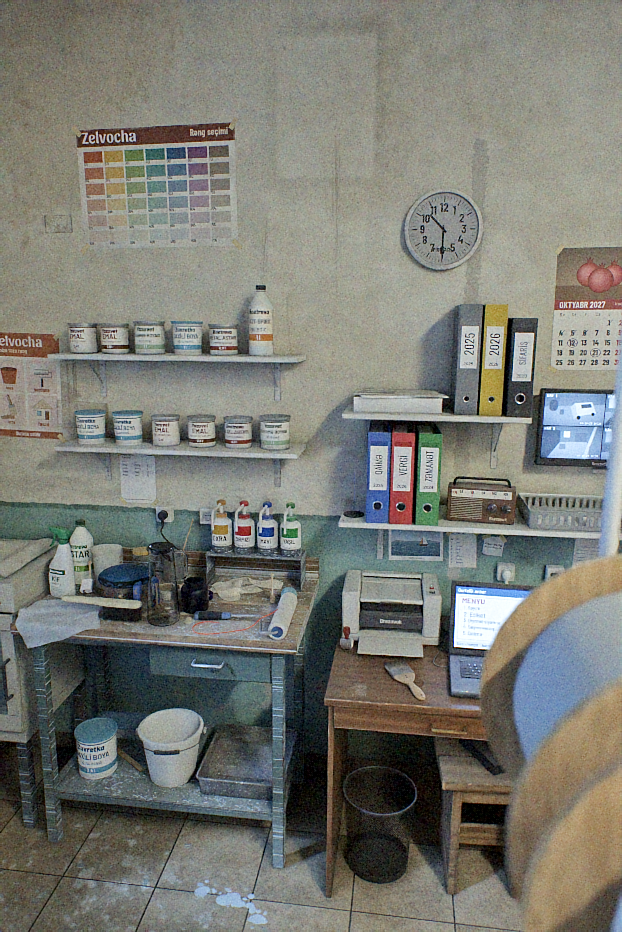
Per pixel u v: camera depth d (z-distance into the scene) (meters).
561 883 0.421
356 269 2.509
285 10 2.364
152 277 2.617
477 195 2.401
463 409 2.297
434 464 2.324
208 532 2.801
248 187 2.501
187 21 2.414
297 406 2.643
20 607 2.465
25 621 2.328
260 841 2.554
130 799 2.458
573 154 2.334
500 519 2.379
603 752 0.473
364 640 2.441
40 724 2.438
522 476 2.581
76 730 2.580
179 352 2.502
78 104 2.523
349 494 2.687
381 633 2.496
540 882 0.423
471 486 2.400
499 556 2.656
